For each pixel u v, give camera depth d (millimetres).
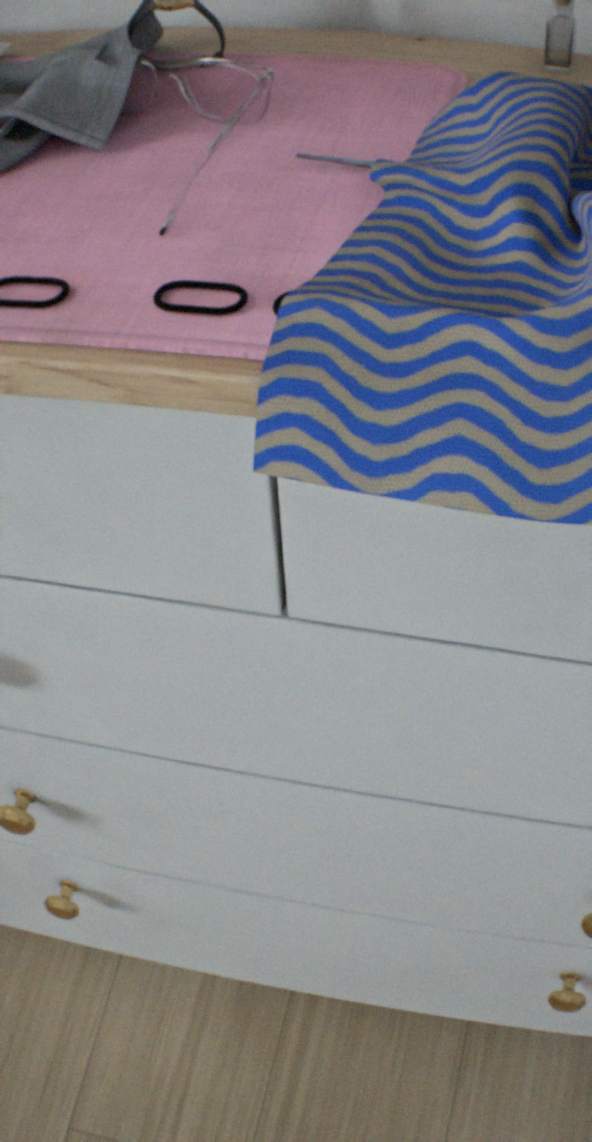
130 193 596
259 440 500
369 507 559
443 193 554
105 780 841
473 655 633
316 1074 1137
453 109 620
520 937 913
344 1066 1143
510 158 534
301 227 565
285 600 646
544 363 475
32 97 609
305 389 489
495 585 584
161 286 526
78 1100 1117
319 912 949
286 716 720
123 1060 1147
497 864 819
